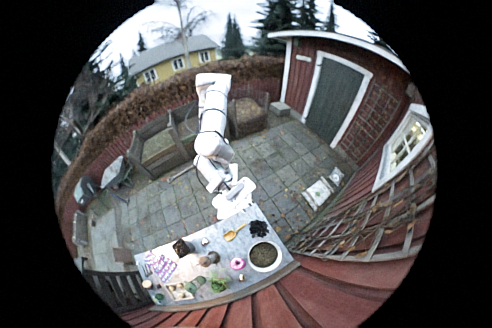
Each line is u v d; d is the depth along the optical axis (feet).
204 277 1.977
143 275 1.656
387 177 1.308
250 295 1.486
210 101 1.349
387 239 0.464
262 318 0.653
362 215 1.445
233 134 8.589
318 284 0.860
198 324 0.640
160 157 5.885
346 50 2.143
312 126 8.643
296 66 6.221
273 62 8.389
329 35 1.843
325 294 0.585
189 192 6.216
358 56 1.822
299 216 5.302
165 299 1.348
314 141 8.164
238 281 1.956
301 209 5.489
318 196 5.433
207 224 5.272
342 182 6.126
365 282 0.301
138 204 5.686
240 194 1.685
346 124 5.568
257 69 8.523
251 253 2.087
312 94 6.774
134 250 3.948
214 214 5.549
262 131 8.756
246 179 1.768
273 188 6.216
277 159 7.251
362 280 0.359
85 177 3.230
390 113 2.177
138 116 6.264
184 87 7.528
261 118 7.914
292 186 6.224
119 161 5.699
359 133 4.852
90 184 3.692
